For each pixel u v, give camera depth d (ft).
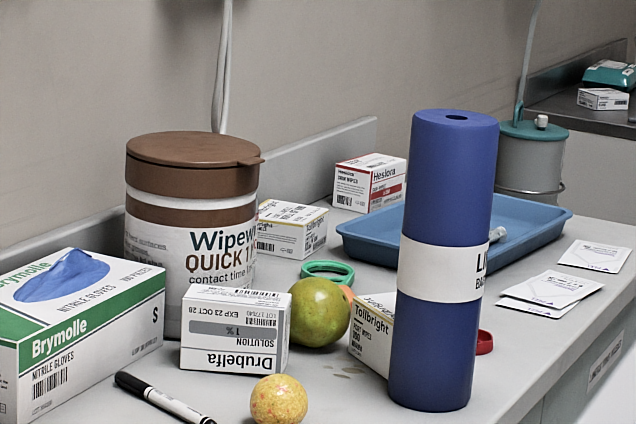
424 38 7.224
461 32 7.709
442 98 7.621
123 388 4.065
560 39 9.518
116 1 4.646
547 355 4.572
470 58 7.917
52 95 4.420
